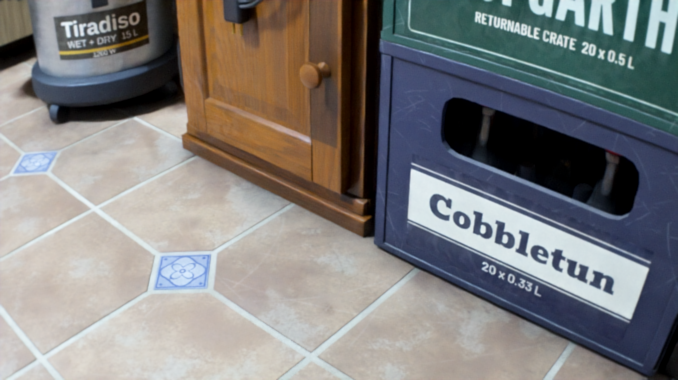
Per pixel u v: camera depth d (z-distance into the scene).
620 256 0.629
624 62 0.542
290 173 0.946
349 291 0.800
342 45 0.760
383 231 0.845
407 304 0.781
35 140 1.134
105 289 0.789
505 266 0.738
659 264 0.601
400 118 0.748
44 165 1.054
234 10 0.820
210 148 1.045
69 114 1.204
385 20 0.697
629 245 0.617
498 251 0.735
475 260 0.764
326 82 0.801
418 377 0.681
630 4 0.513
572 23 0.560
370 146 0.848
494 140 0.843
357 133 0.835
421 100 0.717
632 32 0.524
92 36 1.107
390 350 0.716
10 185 0.997
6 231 0.887
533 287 0.723
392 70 0.725
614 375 0.673
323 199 0.920
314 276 0.823
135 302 0.773
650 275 0.613
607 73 0.558
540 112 0.625
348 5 0.741
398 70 0.720
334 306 0.777
